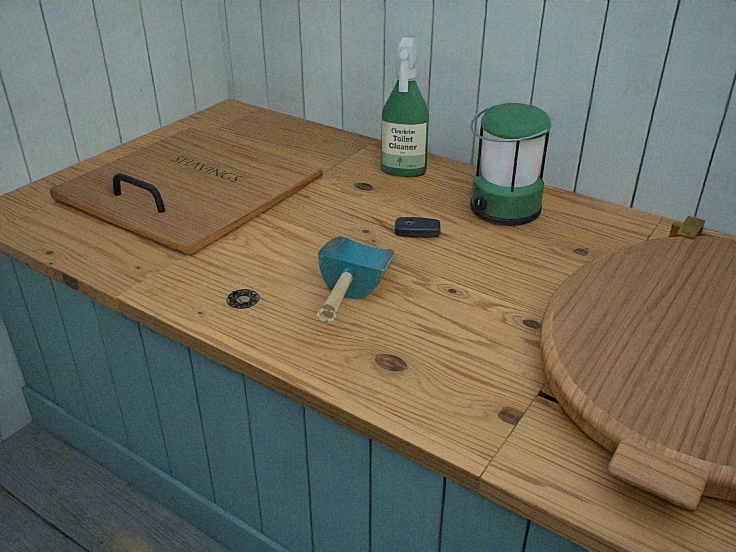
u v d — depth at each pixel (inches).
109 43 51.00
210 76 59.88
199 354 38.05
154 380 42.28
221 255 41.72
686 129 42.29
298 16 54.28
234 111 59.94
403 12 49.15
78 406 50.45
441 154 52.74
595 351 31.63
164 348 39.85
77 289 40.30
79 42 49.05
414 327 36.20
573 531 26.86
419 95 47.41
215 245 42.62
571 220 45.04
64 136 50.34
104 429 49.74
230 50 59.79
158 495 48.75
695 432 27.71
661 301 34.67
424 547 34.55
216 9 58.15
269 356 34.38
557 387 30.44
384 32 50.83
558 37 44.00
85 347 45.41
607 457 29.25
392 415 31.17
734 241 39.18
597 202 46.96
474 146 50.90
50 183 49.17
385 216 45.47
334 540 39.08
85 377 47.52
